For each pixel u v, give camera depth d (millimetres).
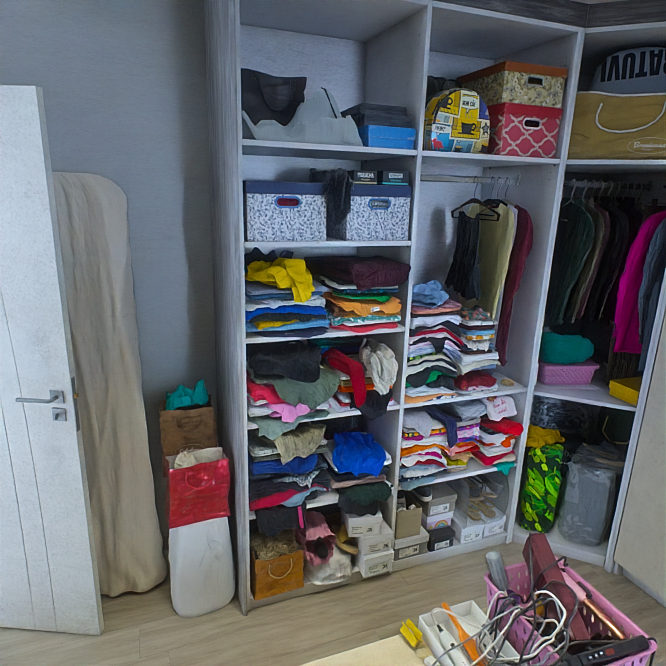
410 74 2020
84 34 1983
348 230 2008
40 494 1982
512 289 2393
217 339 2407
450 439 2419
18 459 1946
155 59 2089
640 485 2406
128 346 1984
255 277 2007
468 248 2455
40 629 2166
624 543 2510
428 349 2294
